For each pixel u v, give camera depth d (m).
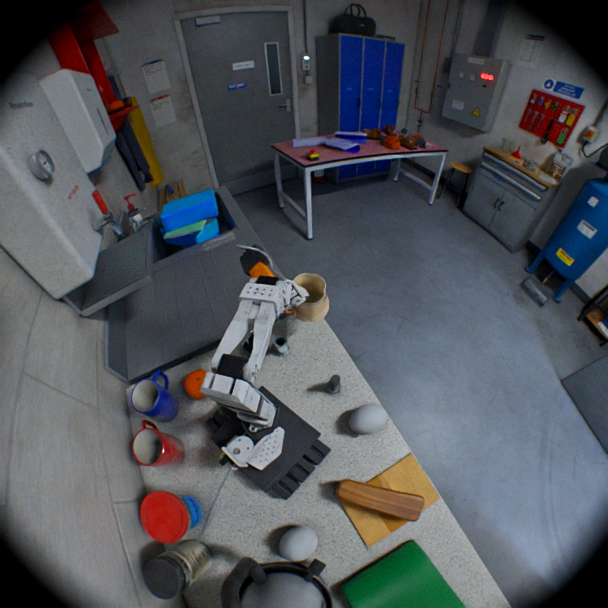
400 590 0.255
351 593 0.257
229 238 0.846
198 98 1.727
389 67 1.782
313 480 0.424
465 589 0.245
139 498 0.360
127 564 0.221
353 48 1.532
